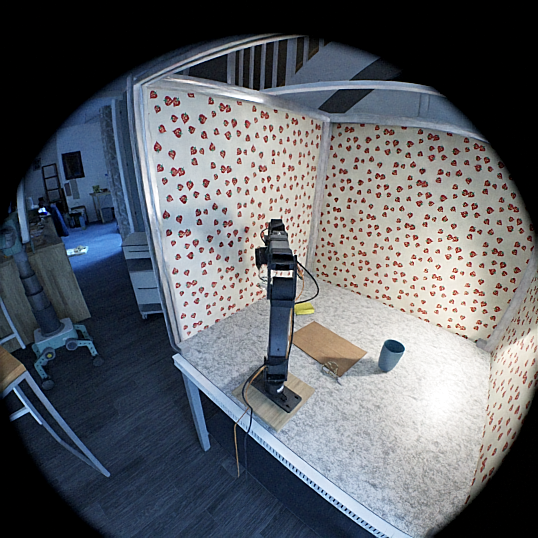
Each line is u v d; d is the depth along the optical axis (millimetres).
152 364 2119
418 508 540
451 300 1133
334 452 679
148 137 596
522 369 634
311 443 701
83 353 2167
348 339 1111
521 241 831
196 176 794
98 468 1326
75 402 1724
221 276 1075
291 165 1120
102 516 1116
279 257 671
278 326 704
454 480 592
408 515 528
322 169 1267
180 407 1780
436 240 1078
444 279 1120
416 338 1136
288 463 667
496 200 845
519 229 819
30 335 2196
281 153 1040
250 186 990
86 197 5914
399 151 1023
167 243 819
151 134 629
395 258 1244
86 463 1360
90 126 5171
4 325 1946
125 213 3946
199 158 773
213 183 855
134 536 1063
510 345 839
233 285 1158
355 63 1122
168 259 847
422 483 596
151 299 2516
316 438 715
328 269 1546
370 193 1194
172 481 1345
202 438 1406
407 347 1079
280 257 671
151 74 442
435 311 1207
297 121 1025
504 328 974
